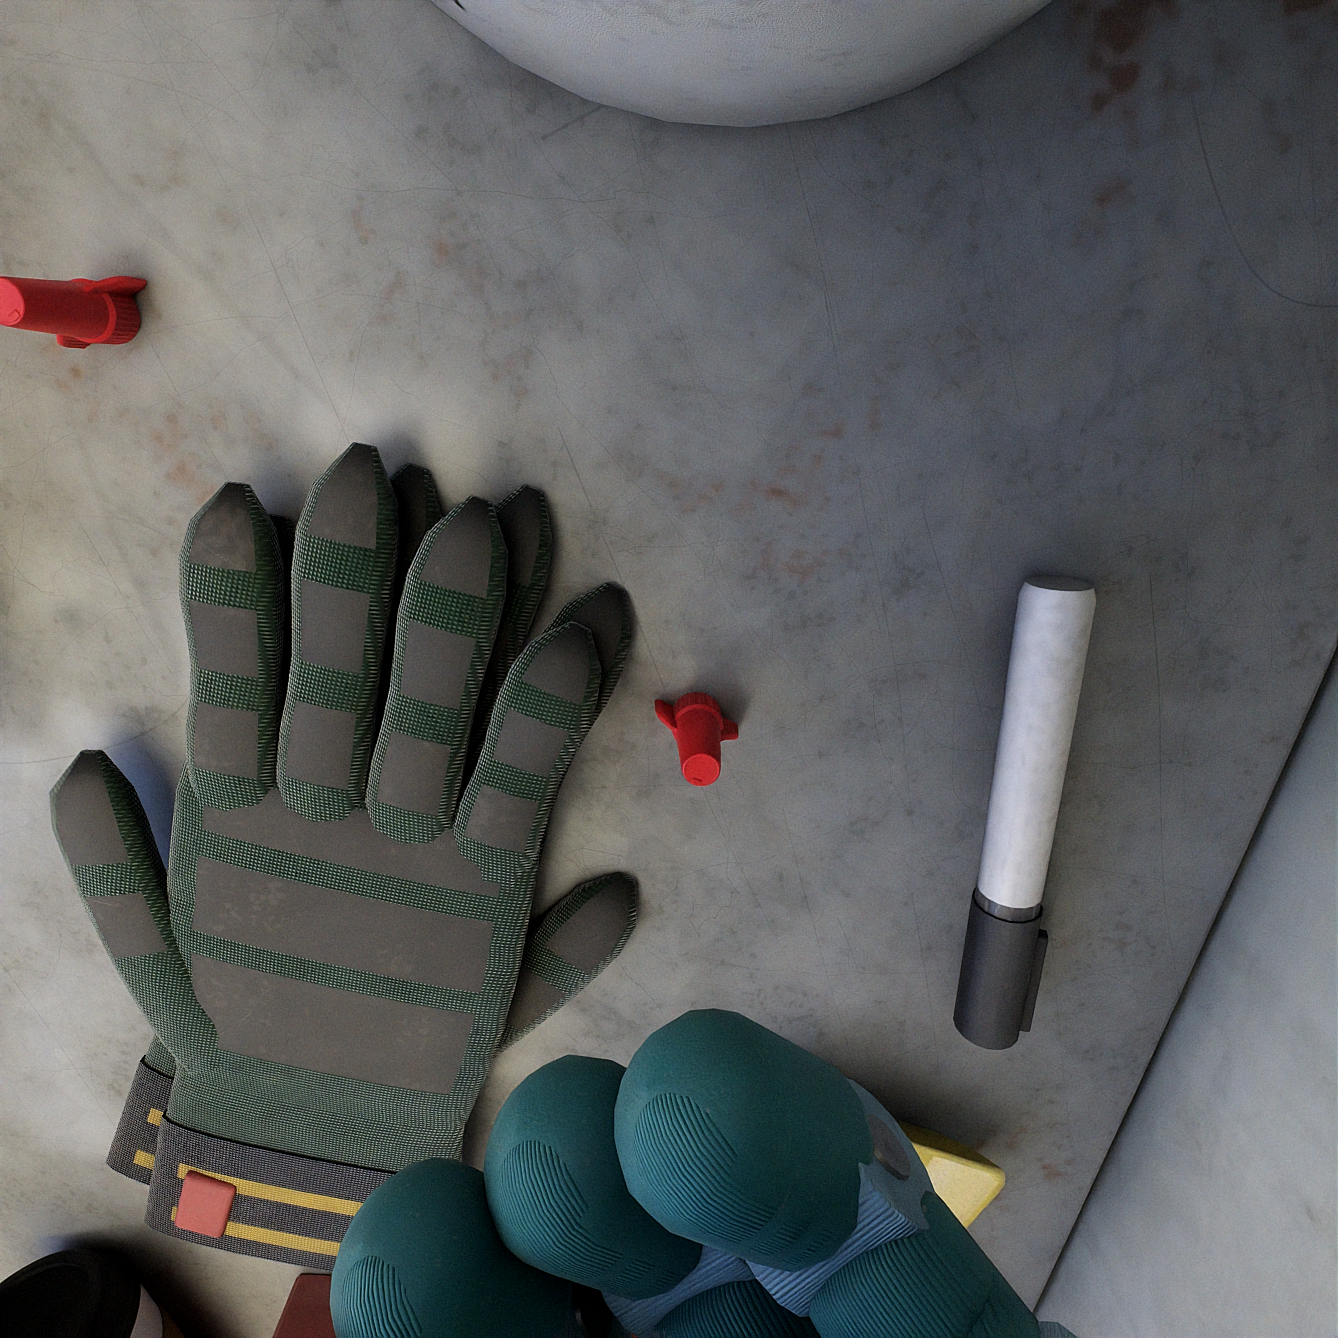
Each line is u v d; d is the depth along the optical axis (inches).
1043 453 6.87
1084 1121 9.69
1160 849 8.28
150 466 6.97
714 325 6.53
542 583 7.04
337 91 5.96
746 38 3.96
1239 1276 7.87
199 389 6.74
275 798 7.31
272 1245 9.43
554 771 7.19
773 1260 2.49
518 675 6.82
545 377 6.69
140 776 8.09
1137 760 7.91
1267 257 6.30
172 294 6.47
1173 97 5.92
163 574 7.32
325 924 7.76
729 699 7.72
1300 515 7.03
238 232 6.31
